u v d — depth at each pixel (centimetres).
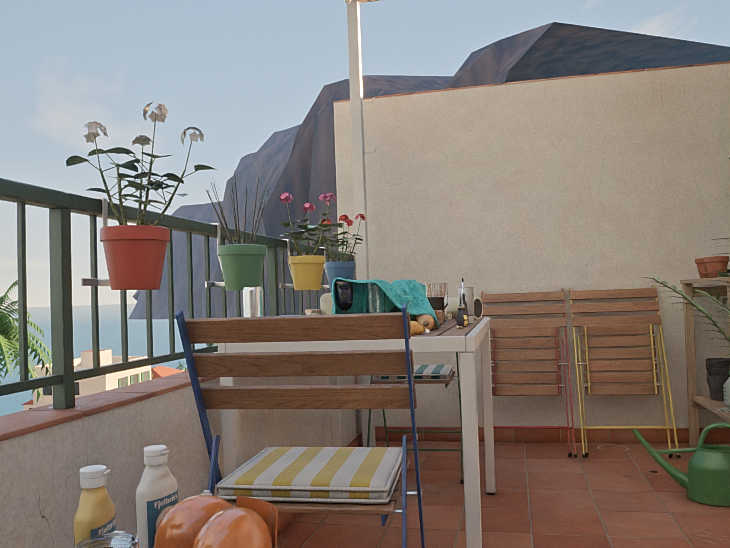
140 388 157.2
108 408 133.2
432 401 358.5
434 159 362.0
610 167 339.1
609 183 339.0
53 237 130.1
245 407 128.0
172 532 82.6
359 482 118.9
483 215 354.6
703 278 281.6
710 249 326.0
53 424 116.7
